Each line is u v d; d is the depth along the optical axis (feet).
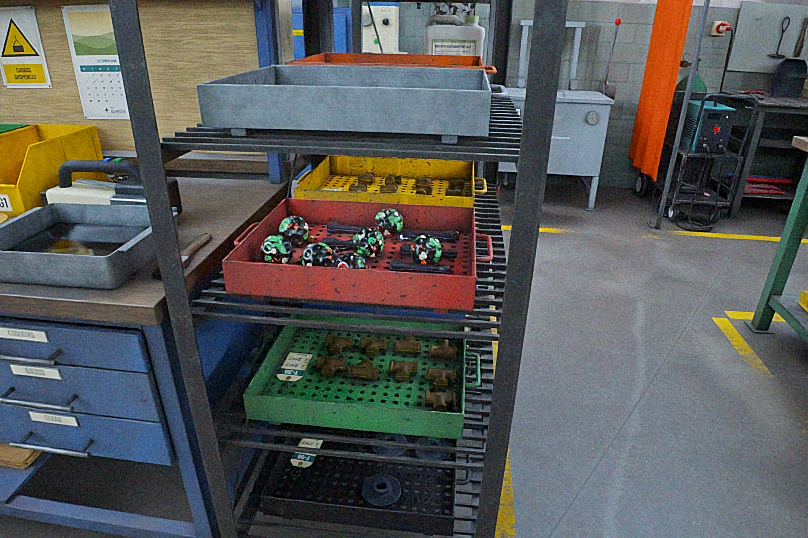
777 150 13.714
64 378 3.348
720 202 11.783
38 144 4.142
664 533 4.744
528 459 5.582
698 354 7.364
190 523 4.124
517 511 4.980
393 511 3.820
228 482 4.511
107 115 4.900
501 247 4.013
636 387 6.692
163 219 2.663
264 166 5.129
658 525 4.824
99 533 4.649
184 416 3.459
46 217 3.697
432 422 3.393
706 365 7.126
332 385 3.902
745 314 8.388
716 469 5.438
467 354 4.049
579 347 7.505
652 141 12.417
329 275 2.996
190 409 3.538
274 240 3.344
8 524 4.678
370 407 3.396
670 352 7.406
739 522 4.833
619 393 6.583
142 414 3.404
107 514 4.166
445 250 3.603
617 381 6.803
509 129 2.984
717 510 4.965
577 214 12.590
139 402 3.358
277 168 4.899
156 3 4.414
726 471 5.411
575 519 4.896
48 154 4.268
